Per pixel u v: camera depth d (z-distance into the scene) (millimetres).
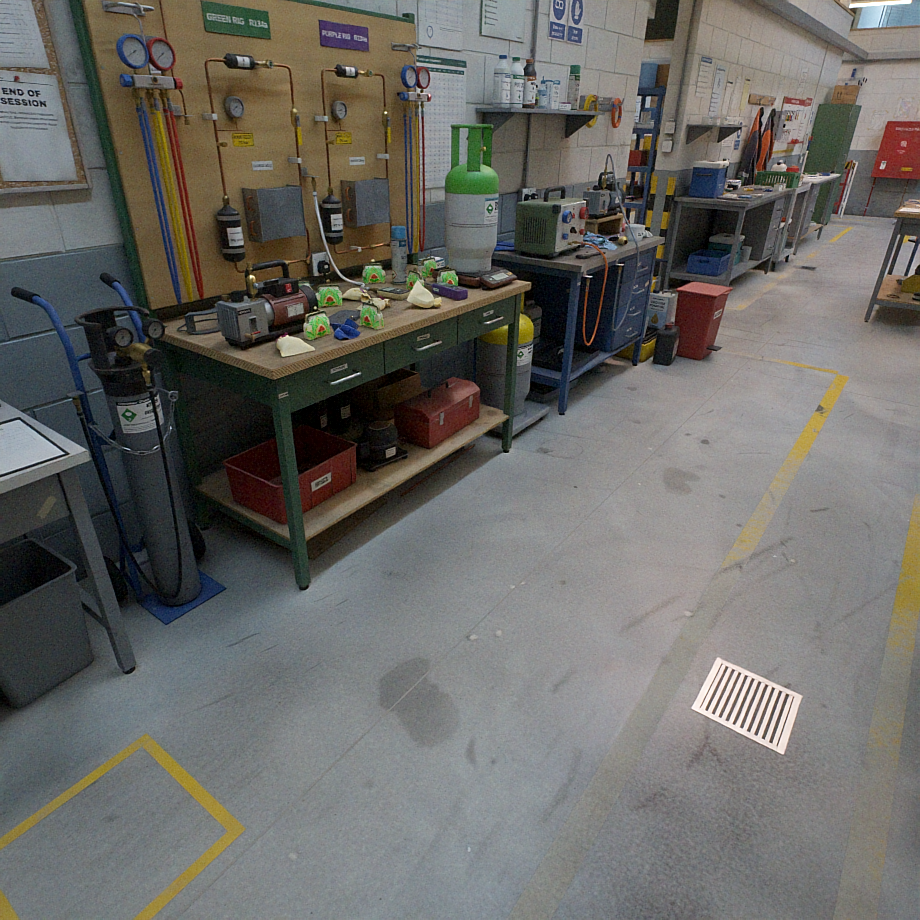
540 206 3243
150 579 2307
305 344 1948
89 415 1848
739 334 5109
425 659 1983
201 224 2182
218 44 2046
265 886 1391
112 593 1783
